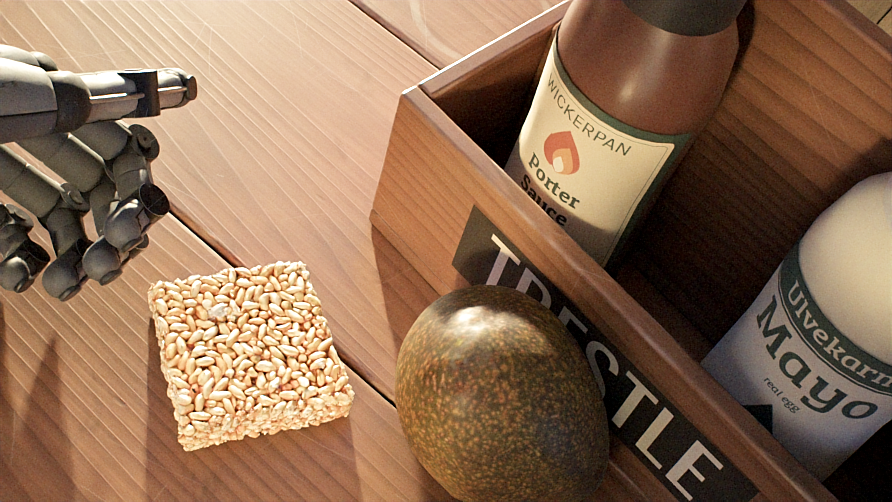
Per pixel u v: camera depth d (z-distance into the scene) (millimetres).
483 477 397
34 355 447
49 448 428
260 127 529
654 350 401
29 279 431
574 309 425
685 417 406
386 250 504
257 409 434
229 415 431
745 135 425
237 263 488
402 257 504
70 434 433
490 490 402
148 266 478
